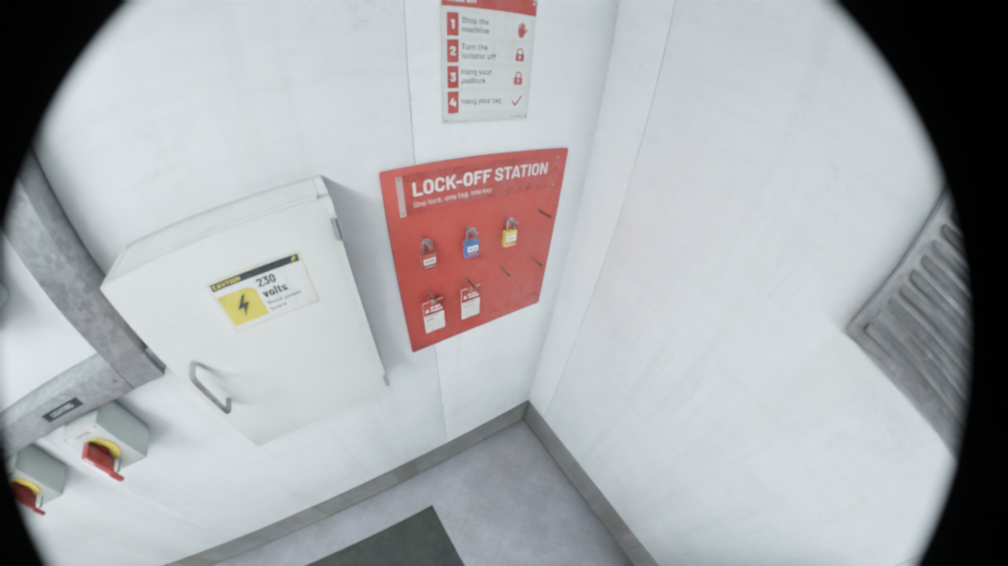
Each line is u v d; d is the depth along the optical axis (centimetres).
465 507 157.6
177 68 25.6
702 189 56.8
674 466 93.2
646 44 50.3
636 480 114.2
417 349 94.8
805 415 50.7
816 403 47.9
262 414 60.7
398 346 91.4
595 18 50.1
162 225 38.2
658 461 99.7
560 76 57.9
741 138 44.8
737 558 75.6
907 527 27.9
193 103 30.3
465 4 39.3
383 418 112.8
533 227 85.5
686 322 73.6
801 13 23.0
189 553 102.9
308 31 32.5
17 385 28.6
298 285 47.4
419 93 48.2
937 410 22.3
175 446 66.6
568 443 154.6
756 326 56.9
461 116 54.8
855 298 36.4
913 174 20.5
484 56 47.9
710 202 56.5
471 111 55.0
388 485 158.4
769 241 48.4
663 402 89.8
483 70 49.9
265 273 42.8
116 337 37.3
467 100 53.0
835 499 45.3
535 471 172.4
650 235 73.8
